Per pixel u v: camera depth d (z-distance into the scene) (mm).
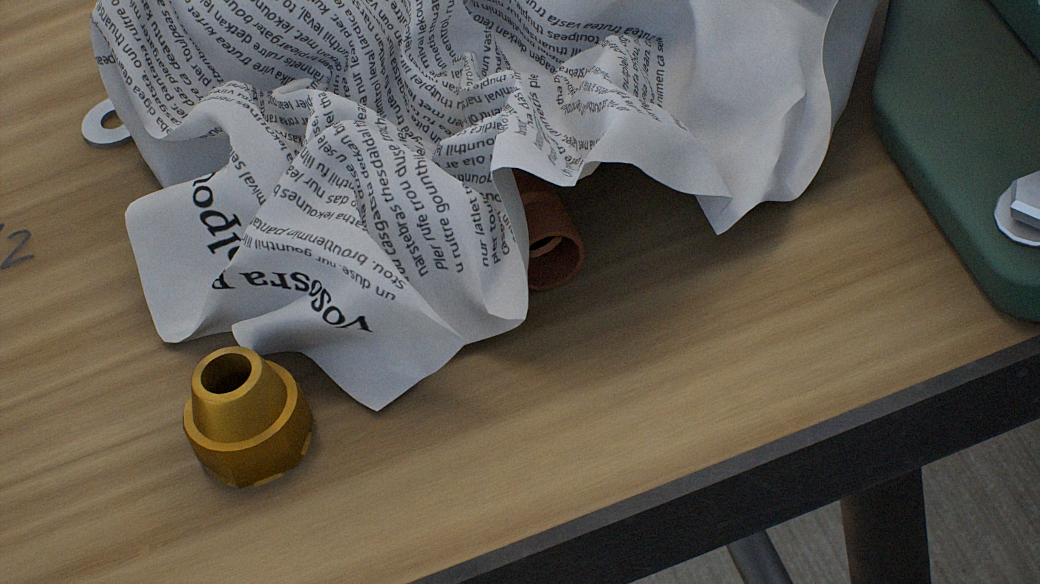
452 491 391
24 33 520
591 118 417
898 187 420
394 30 457
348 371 412
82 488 411
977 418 389
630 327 409
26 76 507
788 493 387
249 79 454
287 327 405
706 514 384
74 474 414
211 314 422
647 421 392
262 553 390
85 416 424
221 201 422
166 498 404
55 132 489
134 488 408
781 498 387
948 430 389
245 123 425
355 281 393
